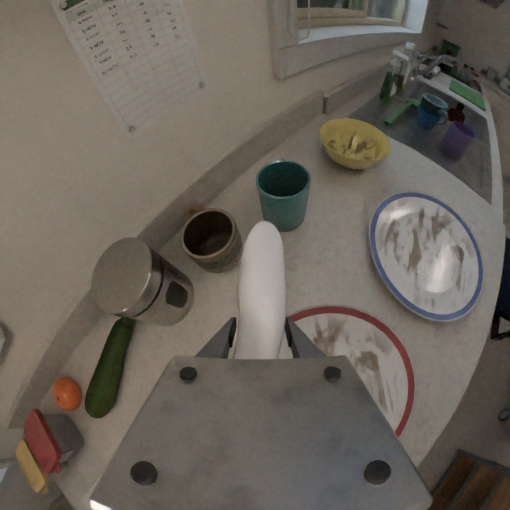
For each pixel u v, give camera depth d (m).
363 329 0.270
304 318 0.285
